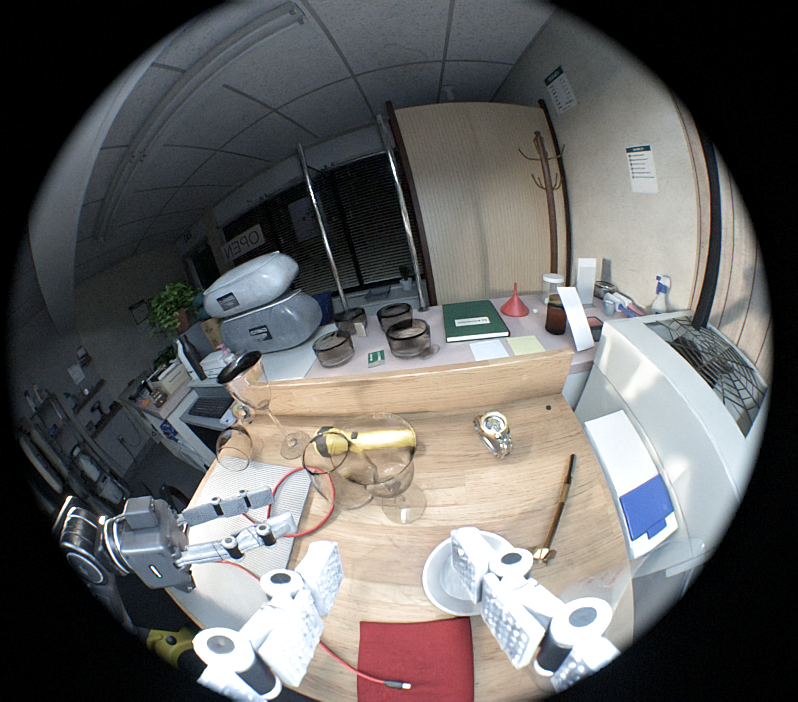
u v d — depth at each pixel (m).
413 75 0.674
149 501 0.086
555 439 0.275
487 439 0.320
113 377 1.241
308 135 1.328
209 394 0.927
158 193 0.863
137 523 0.058
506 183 0.874
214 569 0.151
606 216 0.569
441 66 0.555
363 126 1.390
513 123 0.640
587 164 0.514
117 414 1.207
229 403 0.810
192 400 0.964
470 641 0.069
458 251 1.147
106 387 1.107
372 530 0.236
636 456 0.186
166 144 0.442
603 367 0.357
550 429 0.294
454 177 0.916
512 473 0.258
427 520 0.235
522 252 1.075
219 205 1.928
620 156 0.287
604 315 0.575
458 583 0.146
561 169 0.719
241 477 0.333
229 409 0.767
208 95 0.283
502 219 0.997
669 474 0.103
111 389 1.183
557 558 0.125
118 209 0.531
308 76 0.526
